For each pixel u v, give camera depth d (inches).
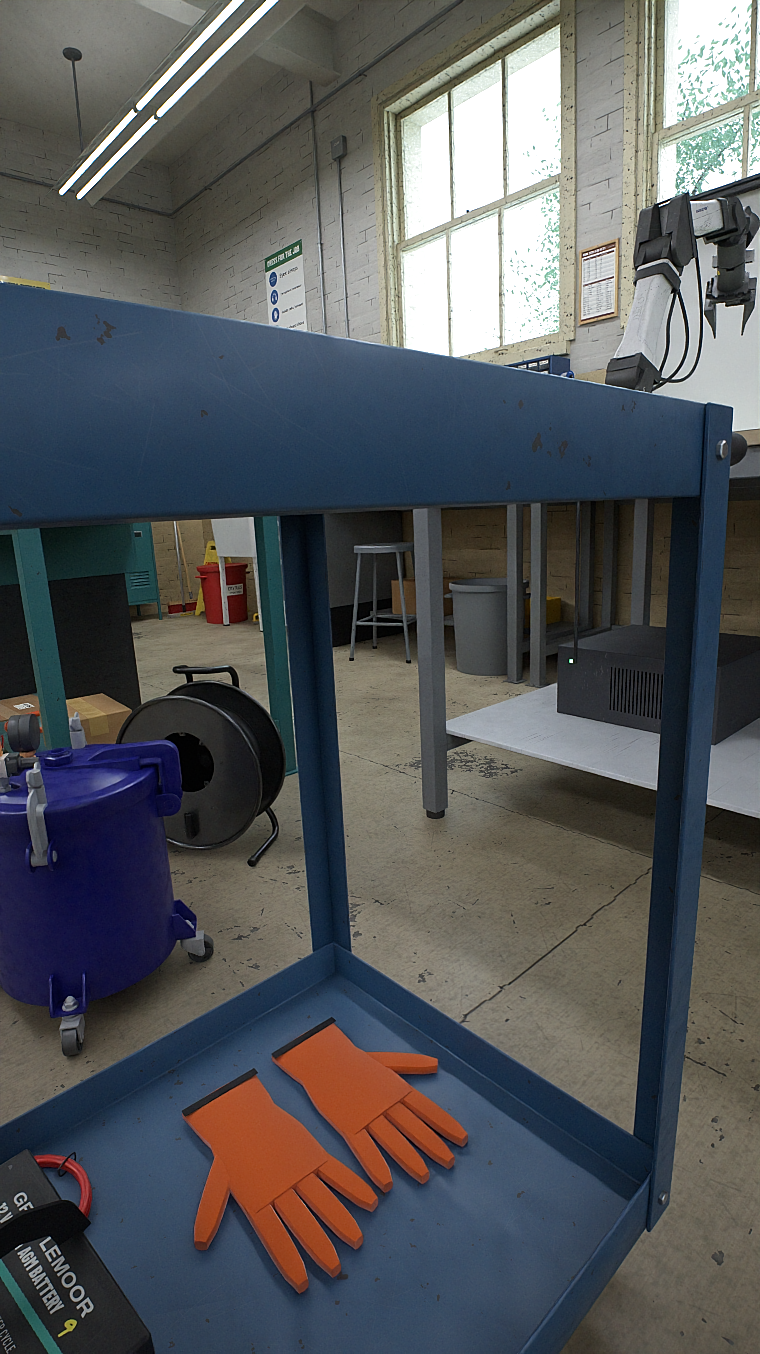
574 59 117.66
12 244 192.14
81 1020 40.66
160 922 44.76
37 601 61.32
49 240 198.48
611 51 113.42
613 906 52.88
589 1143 26.82
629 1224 22.73
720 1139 32.75
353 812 72.03
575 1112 27.06
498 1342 20.42
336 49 157.63
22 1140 27.40
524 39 128.11
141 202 214.60
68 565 101.37
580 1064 37.91
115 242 211.20
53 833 38.80
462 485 11.55
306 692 34.47
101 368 7.34
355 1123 27.92
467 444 11.49
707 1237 28.21
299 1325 21.15
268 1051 32.79
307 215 175.85
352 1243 23.37
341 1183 25.38
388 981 34.85
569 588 140.89
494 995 43.81
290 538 32.48
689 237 49.79
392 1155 26.67
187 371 8.00
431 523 62.60
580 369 129.68
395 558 170.92
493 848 62.97
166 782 44.96
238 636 183.31
